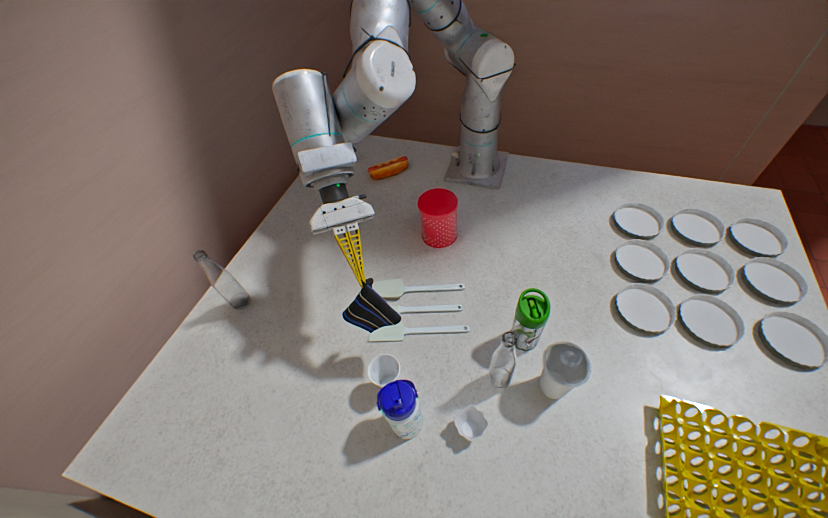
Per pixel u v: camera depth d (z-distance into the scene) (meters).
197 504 0.727
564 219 1.145
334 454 0.769
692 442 0.734
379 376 0.838
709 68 1.512
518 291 0.992
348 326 0.954
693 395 0.804
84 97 0.812
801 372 0.822
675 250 1.049
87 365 0.928
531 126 1.941
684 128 1.723
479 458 0.750
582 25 1.526
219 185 1.211
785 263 0.976
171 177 1.045
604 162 1.978
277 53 1.343
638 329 0.891
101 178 0.876
